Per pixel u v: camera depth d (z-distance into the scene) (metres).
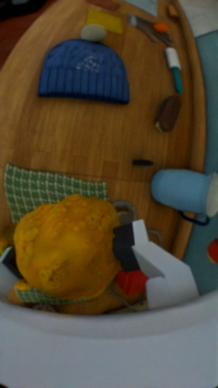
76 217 0.069
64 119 0.296
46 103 0.269
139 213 0.438
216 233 0.415
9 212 0.277
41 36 0.199
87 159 0.339
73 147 0.319
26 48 0.197
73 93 0.266
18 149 0.264
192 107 0.481
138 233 0.060
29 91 0.243
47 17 0.171
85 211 0.074
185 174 0.342
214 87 0.391
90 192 0.356
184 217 0.423
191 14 0.282
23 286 0.275
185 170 0.358
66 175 0.324
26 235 0.058
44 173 0.298
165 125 0.373
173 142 0.454
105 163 0.361
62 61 0.233
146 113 0.388
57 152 0.305
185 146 0.487
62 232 0.061
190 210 0.337
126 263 0.061
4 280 0.068
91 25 0.199
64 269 0.054
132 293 0.388
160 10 0.310
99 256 0.065
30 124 0.265
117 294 0.454
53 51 0.218
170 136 0.444
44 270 0.052
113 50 0.281
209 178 0.281
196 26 0.316
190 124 0.486
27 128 0.264
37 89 0.250
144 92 0.372
